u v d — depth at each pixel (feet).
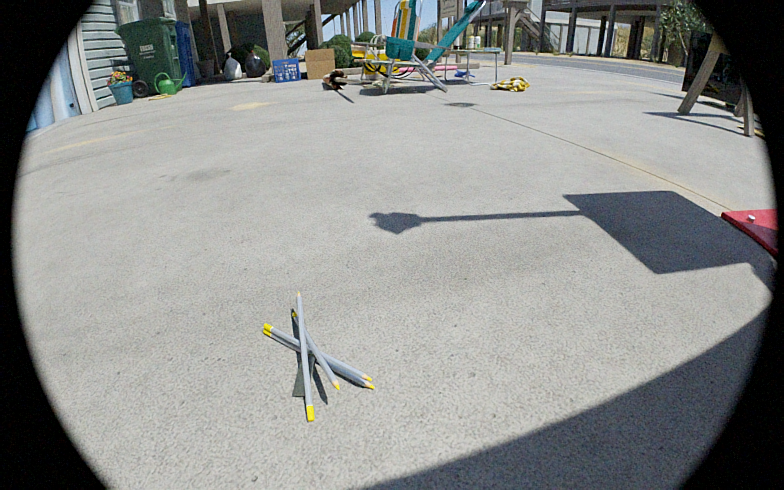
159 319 1.502
